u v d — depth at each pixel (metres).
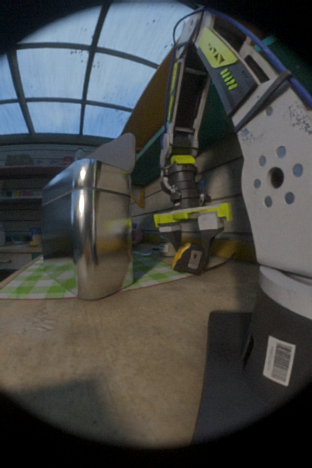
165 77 0.414
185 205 0.276
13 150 1.104
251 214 0.077
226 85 0.075
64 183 0.207
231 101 0.077
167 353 0.093
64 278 0.212
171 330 0.125
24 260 0.790
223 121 0.330
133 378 0.067
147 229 1.004
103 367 0.075
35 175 1.257
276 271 0.059
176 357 0.088
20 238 0.984
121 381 0.064
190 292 0.214
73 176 0.189
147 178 0.892
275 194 0.057
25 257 0.796
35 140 1.225
